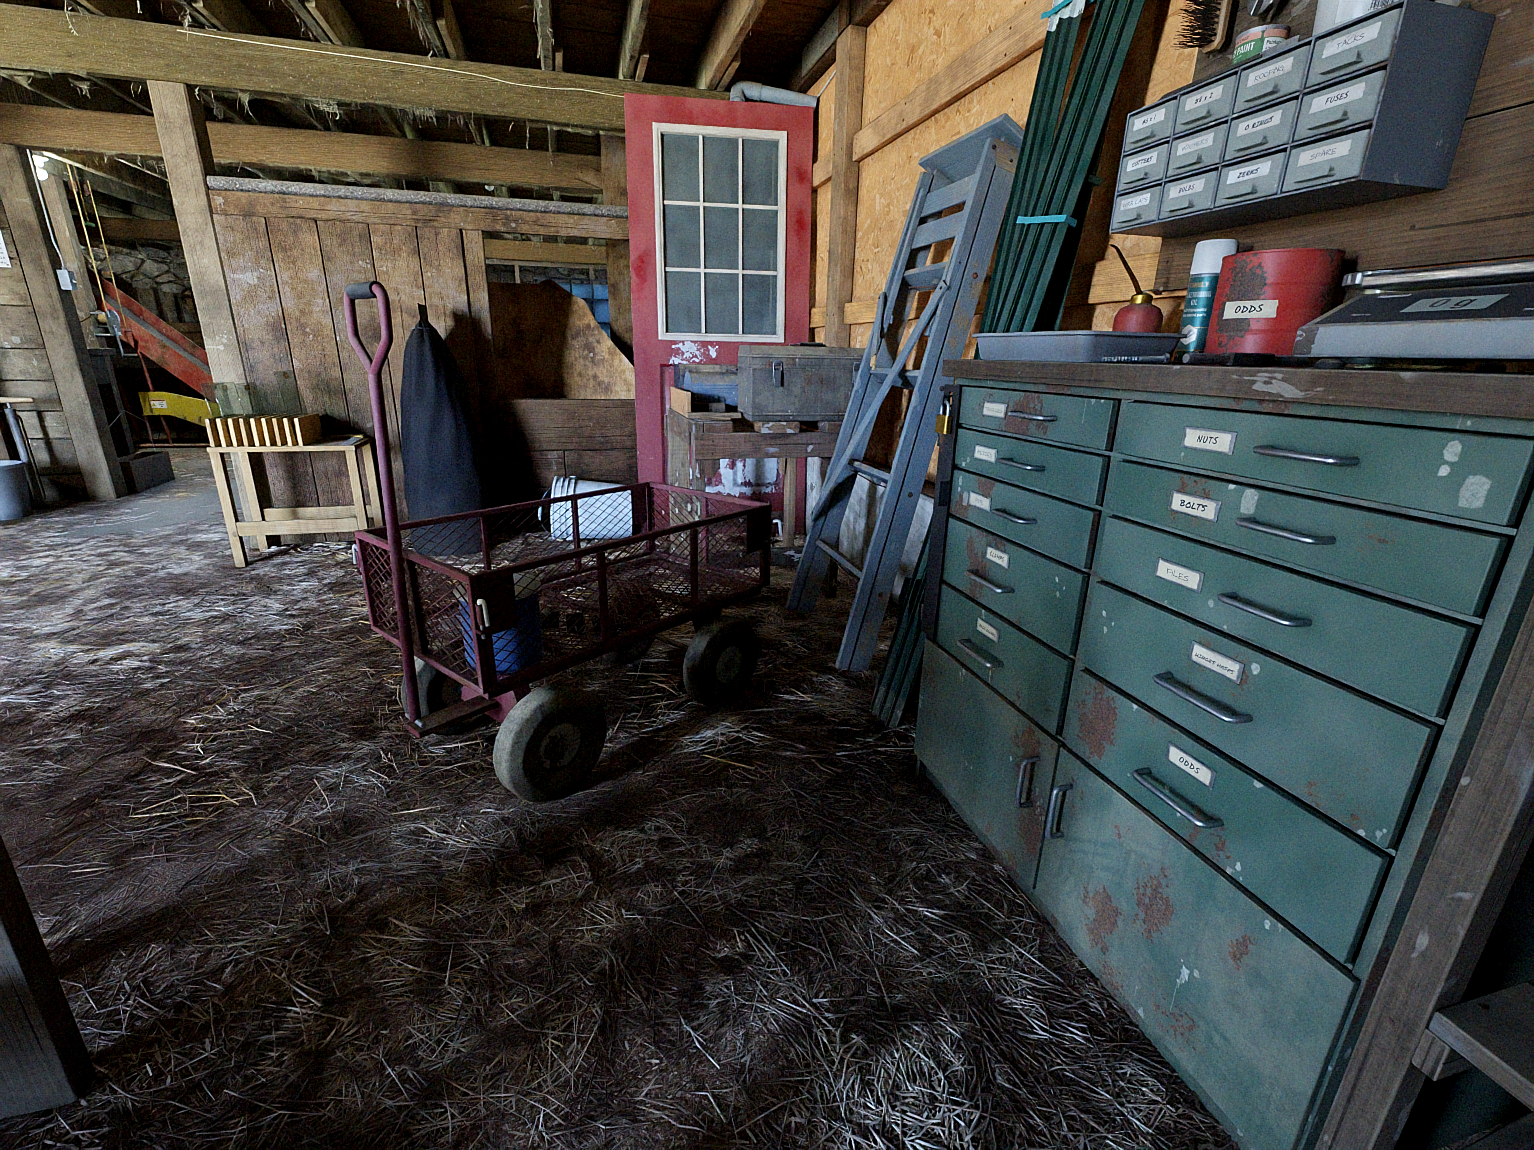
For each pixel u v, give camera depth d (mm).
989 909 1220
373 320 3092
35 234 3733
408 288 3090
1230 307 1052
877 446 2849
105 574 2855
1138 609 914
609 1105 889
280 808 1440
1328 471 672
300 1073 919
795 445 2420
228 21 2701
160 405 6110
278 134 3862
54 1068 857
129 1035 963
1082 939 1066
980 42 1934
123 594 2633
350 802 1470
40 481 3992
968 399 1272
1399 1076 606
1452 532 580
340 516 3274
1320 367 742
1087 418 982
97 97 3834
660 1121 874
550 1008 1017
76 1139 841
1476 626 772
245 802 1463
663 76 3596
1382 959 676
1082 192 1486
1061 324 1745
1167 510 859
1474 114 893
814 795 1525
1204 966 851
